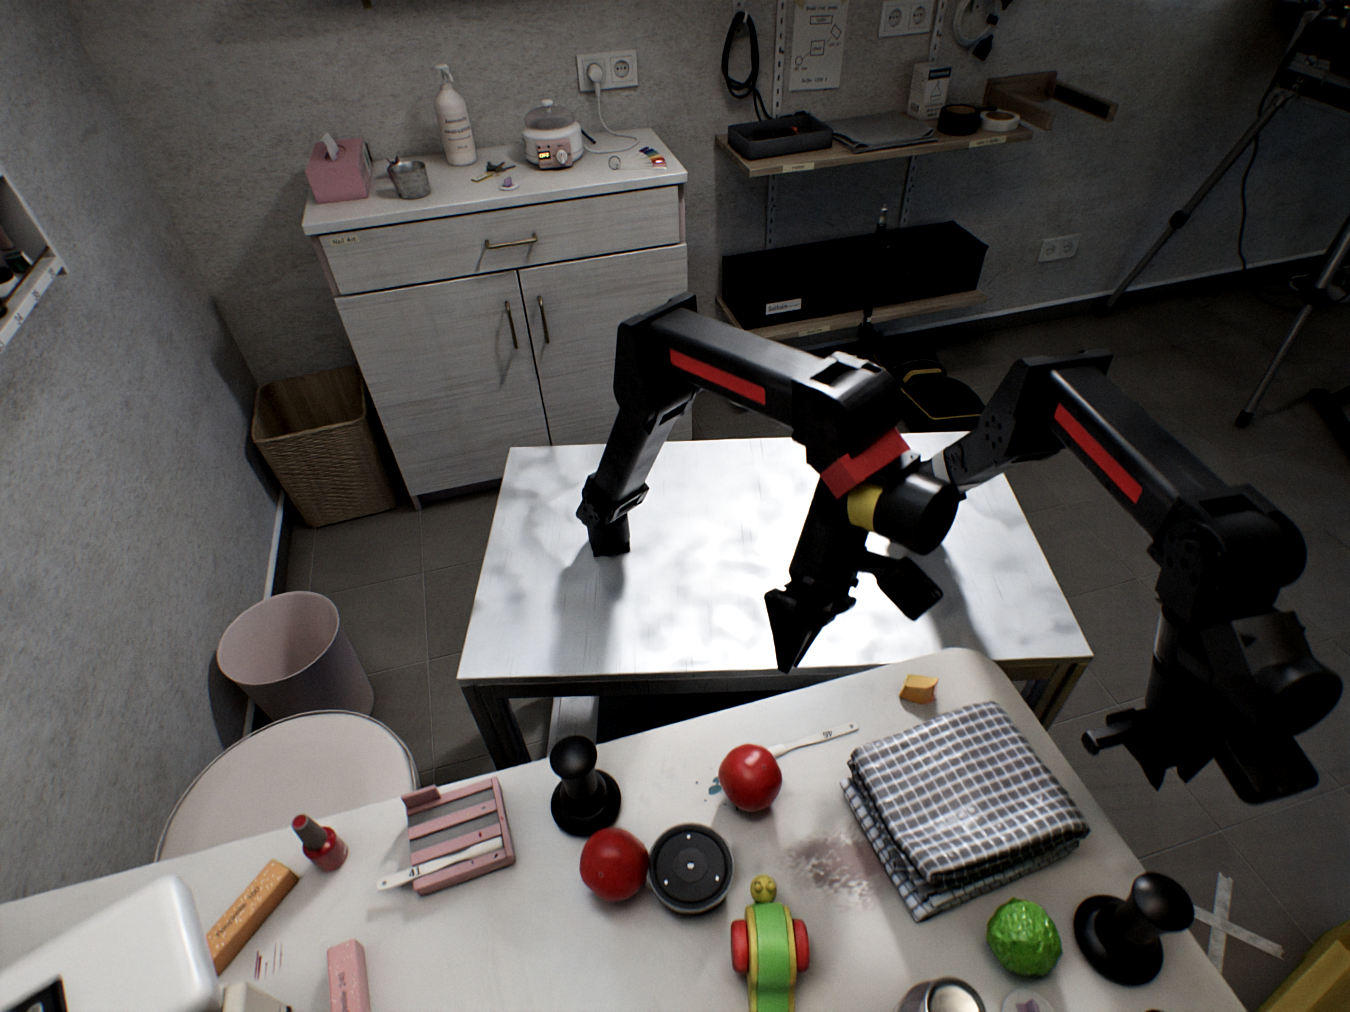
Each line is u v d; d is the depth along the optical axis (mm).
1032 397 698
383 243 1642
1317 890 1372
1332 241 2842
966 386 2388
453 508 2191
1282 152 2642
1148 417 618
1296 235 2938
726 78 1905
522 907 679
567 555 1081
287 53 1661
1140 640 1787
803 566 650
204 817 979
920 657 864
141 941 250
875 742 723
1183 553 532
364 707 1660
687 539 1098
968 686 834
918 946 647
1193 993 615
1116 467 605
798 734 798
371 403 2123
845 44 1983
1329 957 1196
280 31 1632
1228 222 2791
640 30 1826
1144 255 2782
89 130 1500
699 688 963
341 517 2146
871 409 574
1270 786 523
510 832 729
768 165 1851
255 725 1619
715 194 2159
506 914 675
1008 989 621
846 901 675
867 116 2066
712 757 782
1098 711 1655
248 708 1622
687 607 1006
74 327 1292
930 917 663
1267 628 505
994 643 949
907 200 2340
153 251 1667
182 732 1342
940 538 608
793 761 776
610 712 1403
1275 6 2260
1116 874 685
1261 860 1414
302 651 1689
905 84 2100
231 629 1522
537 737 1646
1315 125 2603
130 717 1200
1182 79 2336
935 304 2293
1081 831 660
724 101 1994
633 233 1790
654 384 750
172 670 1356
